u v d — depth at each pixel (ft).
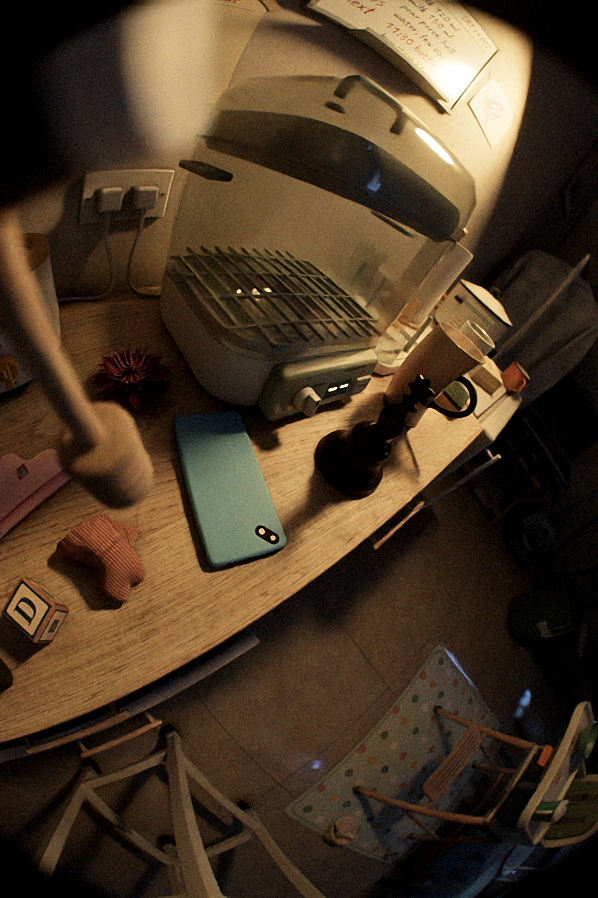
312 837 1.602
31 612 0.413
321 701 2.875
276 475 0.972
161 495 0.789
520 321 3.323
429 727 2.981
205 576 0.726
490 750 2.870
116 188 0.690
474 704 3.368
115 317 1.059
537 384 3.448
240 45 0.288
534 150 1.146
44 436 0.711
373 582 4.021
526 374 2.494
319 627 3.406
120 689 0.487
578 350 2.770
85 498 0.690
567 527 5.591
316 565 0.861
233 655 1.126
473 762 2.684
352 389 1.201
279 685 2.845
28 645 0.432
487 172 1.445
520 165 1.375
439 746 2.811
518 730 3.191
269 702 2.691
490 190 1.691
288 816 1.792
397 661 3.472
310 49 0.366
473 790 2.299
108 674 0.495
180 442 0.864
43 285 0.588
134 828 1.080
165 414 0.926
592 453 4.718
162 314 1.064
